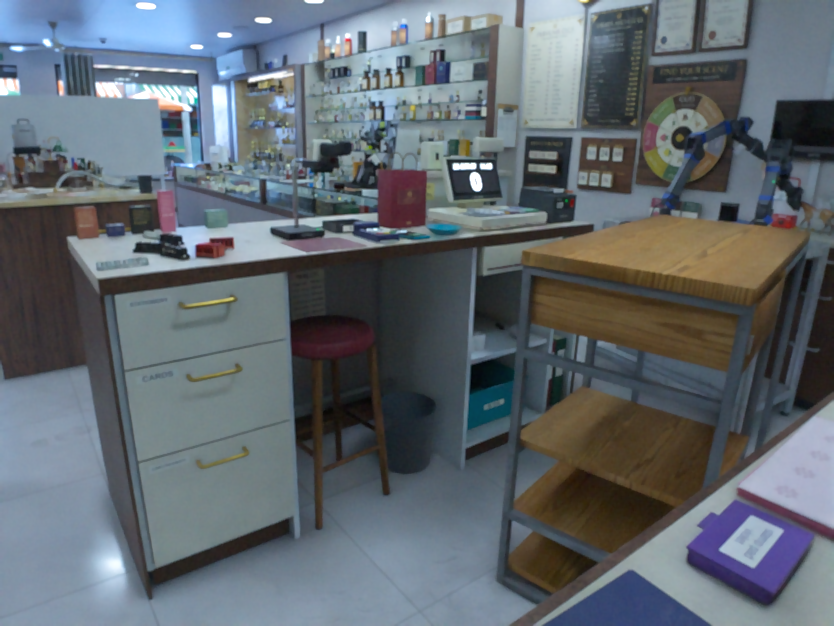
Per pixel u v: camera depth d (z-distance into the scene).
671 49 3.314
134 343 1.308
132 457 1.391
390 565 1.672
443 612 1.503
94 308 1.371
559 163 4.122
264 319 1.497
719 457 1.130
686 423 1.574
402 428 2.068
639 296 1.196
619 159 3.703
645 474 1.325
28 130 4.694
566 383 2.479
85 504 1.893
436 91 5.101
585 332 1.296
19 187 3.261
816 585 0.425
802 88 2.802
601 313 1.261
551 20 3.961
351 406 2.466
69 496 1.931
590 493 1.615
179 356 1.382
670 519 0.508
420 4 5.090
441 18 4.597
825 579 0.431
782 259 1.296
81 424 2.424
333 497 1.988
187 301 1.360
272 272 1.477
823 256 2.404
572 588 0.426
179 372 1.392
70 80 7.734
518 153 4.445
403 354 2.370
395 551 1.731
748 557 0.435
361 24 5.892
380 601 1.535
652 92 3.454
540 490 1.627
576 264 1.236
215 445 1.500
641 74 3.488
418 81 4.929
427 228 1.908
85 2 5.423
